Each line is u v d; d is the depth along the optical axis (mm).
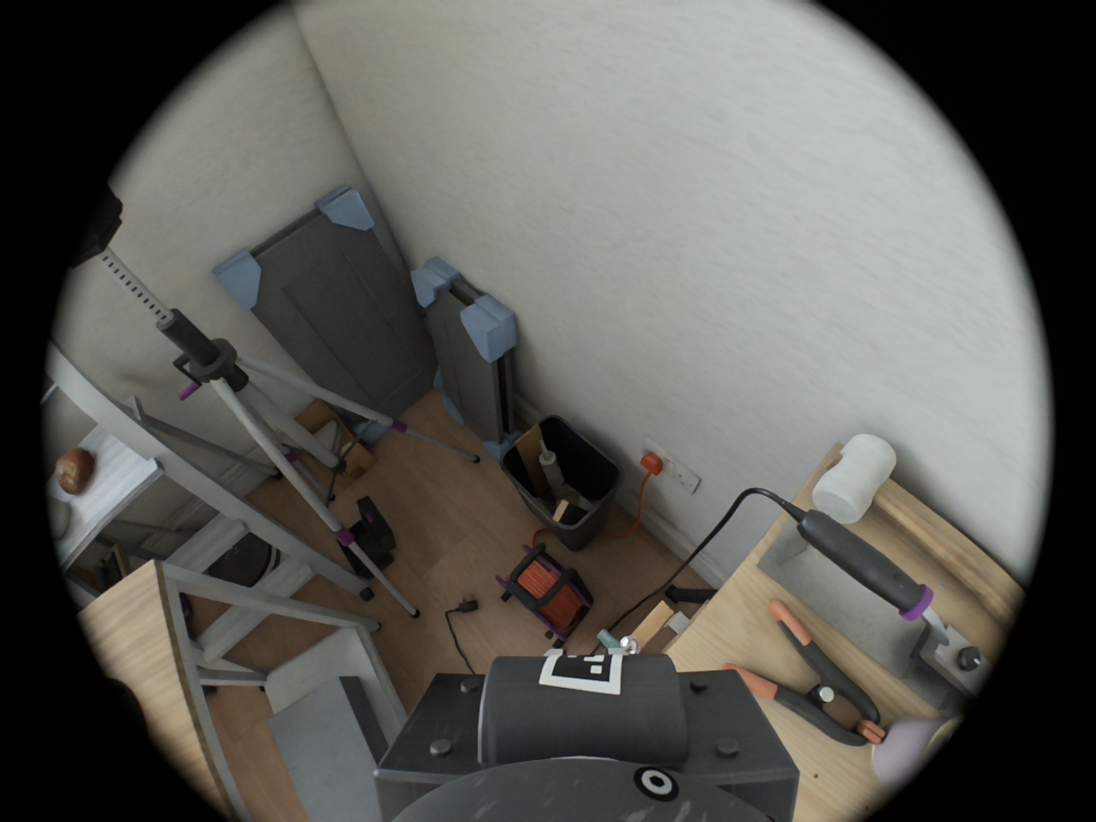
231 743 1128
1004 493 378
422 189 947
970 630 383
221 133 853
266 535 1020
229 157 899
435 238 1087
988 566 410
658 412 834
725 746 105
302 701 960
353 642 1114
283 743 915
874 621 402
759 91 328
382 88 765
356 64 767
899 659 381
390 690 1064
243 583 1174
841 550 360
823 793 339
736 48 315
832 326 433
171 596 570
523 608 1259
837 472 437
